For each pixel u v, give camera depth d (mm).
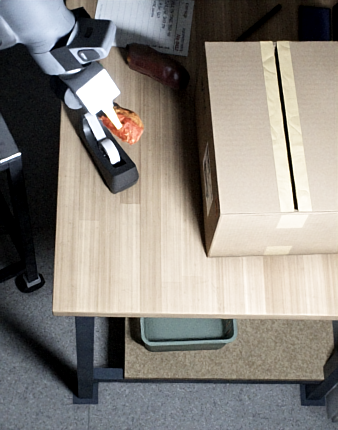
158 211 1803
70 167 1826
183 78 1878
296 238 1709
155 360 2357
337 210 1608
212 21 2001
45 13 1298
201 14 2006
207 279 1753
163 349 2333
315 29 2003
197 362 2365
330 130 1674
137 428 2501
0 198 2522
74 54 1344
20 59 2951
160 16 1991
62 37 1331
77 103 1418
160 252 1768
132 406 2524
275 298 1749
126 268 1748
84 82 1377
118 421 2504
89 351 2093
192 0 2016
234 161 1630
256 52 1730
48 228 2719
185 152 1862
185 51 1960
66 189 1805
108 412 2512
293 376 2371
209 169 1704
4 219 2498
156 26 1980
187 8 2006
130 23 1977
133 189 1818
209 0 2023
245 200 1600
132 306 1718
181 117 1895
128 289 1731
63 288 1721
